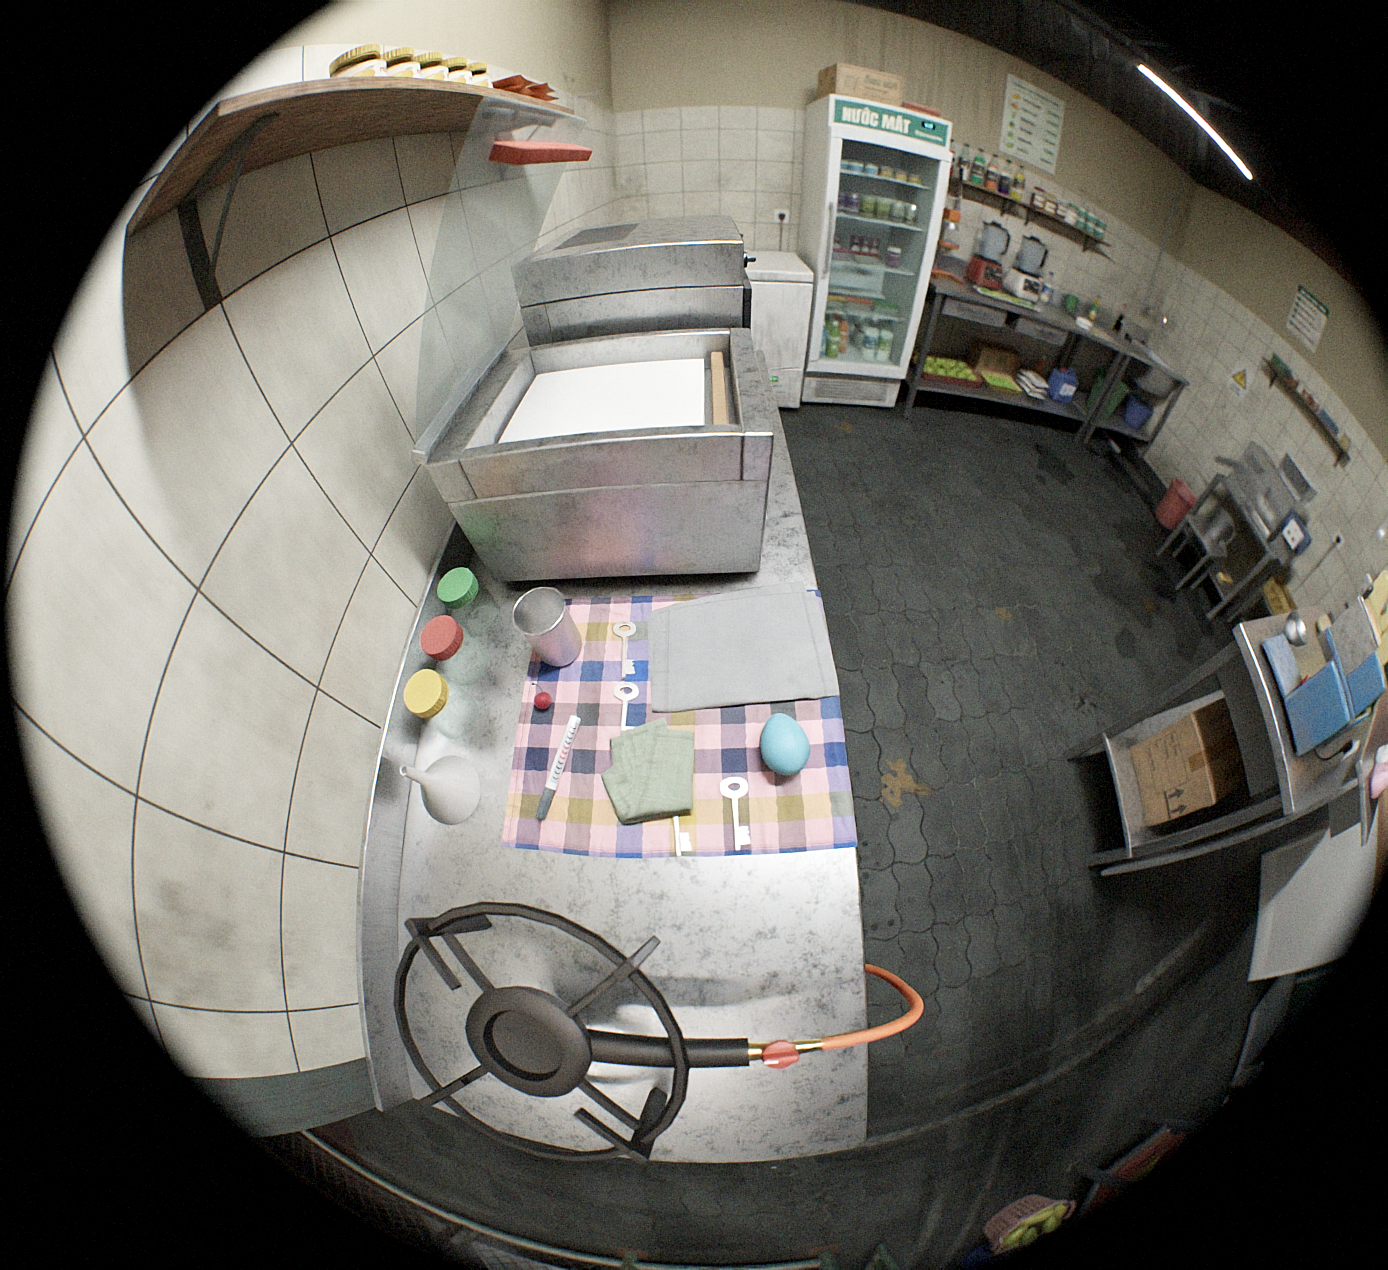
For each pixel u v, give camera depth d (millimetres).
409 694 471
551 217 921
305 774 315
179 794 135
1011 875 1030
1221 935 580
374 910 340
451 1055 272
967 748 1291
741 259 582
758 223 1882
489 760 522
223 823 179
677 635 628
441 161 385
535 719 558
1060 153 1076
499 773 513
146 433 105
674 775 496
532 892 428
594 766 524
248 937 147
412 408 534
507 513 545
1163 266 1414
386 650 501
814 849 466
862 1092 271
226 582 231
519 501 529
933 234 1432
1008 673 1440
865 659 1491
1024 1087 536
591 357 664
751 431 469
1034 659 1468
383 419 469
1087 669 1428
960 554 1766
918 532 1835
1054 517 1932
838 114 1005
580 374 661
